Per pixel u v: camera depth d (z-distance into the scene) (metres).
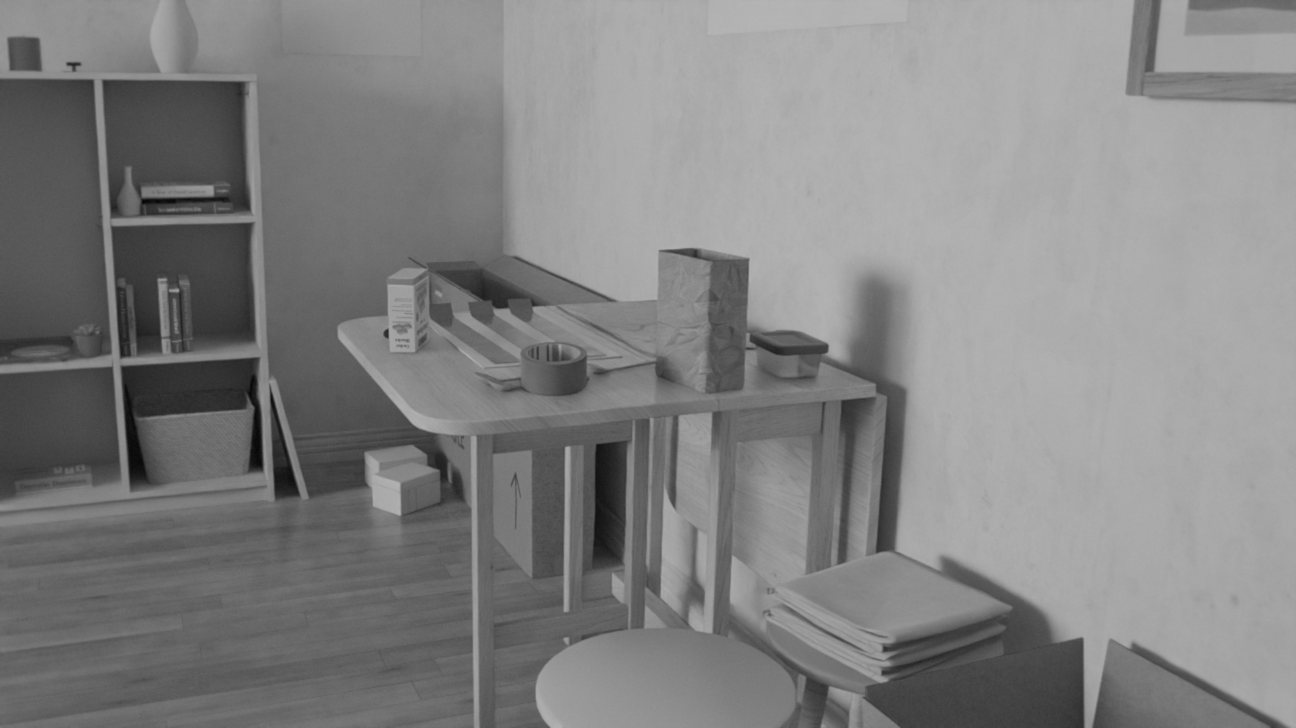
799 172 2.171
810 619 1.612
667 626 2.331
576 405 1.713
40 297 3.351
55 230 3.330
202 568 2.940
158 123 3.380
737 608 2.514
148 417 3.273
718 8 2.416
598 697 1.461
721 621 1.918
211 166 3.463
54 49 3.255
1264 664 1.313
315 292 3.689
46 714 2.227
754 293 2.357
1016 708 1.465
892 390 1.948
